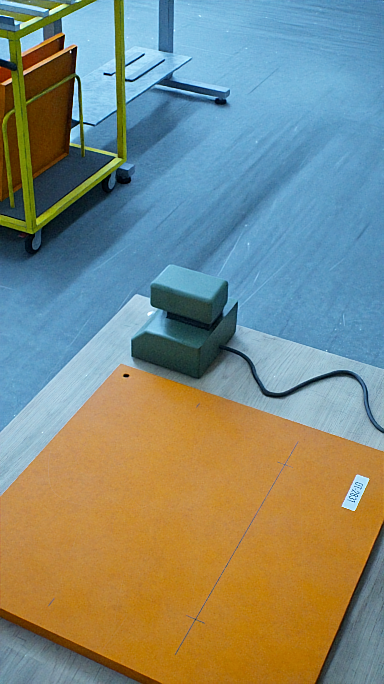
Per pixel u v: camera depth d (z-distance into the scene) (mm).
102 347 1556
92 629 1079
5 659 1066
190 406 1408
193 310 1466
